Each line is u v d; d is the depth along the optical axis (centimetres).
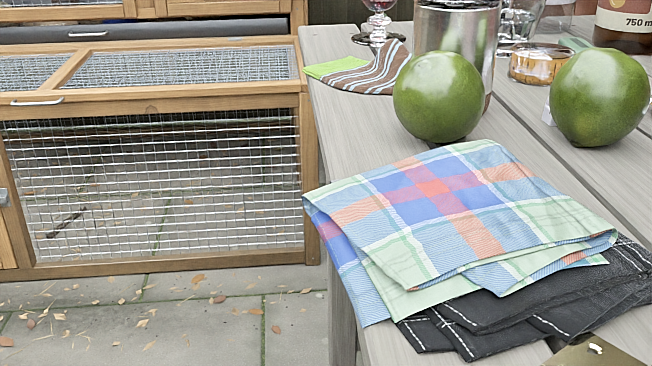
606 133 45.0
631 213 38.5
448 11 48.2
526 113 54.4
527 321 28.4
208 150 224.8
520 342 27.5
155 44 169.0
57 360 129.3
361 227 33.0
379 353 27.7
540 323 28.0
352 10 234.4
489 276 29.1
